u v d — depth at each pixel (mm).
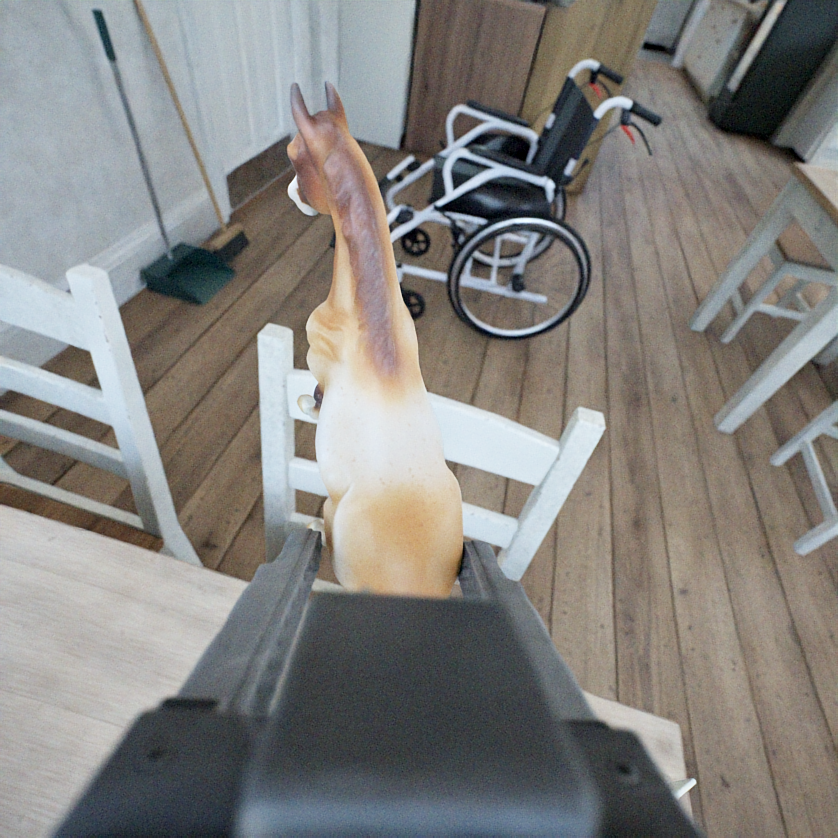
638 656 1214
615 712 431
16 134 1320
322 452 173
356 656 56
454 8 2829
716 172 4174
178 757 65
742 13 5578
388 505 155
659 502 1566
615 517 1498
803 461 1807
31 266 1458
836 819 1052
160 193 1883
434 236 2578
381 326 160
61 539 461
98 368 575
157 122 1772
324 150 149
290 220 2458
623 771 70
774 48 4710
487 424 499
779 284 2830
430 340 1960
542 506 544
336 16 2751
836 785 1095
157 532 778
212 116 2054
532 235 1733
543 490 530
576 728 77
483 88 3063
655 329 2285
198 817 58
